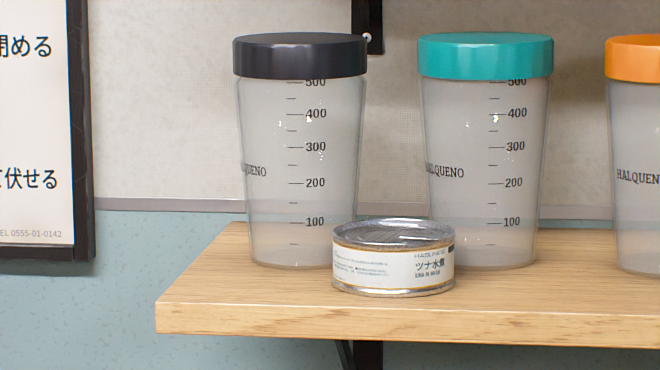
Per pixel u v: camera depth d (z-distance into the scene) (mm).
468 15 1174
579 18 1164
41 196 1230
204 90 1209
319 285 1027
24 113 1220
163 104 1215
